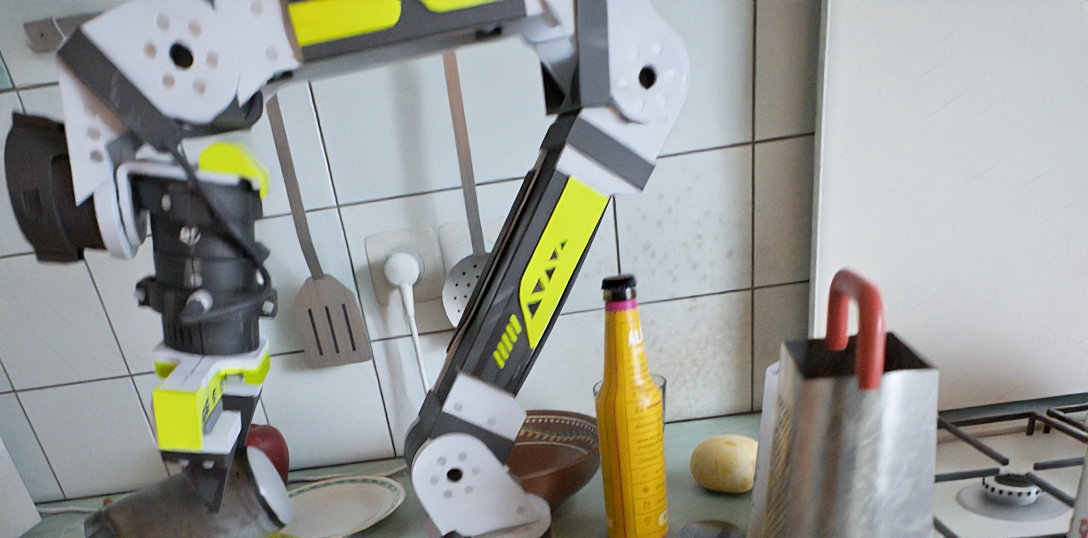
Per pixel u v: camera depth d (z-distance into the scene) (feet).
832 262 2.581
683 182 2.599
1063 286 2.611
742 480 2.248
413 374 2.928
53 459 3.110
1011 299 2.632
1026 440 2.684
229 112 1.231
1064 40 2.291
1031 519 2.175
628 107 1.368
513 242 1.470
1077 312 2.651
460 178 2.598
